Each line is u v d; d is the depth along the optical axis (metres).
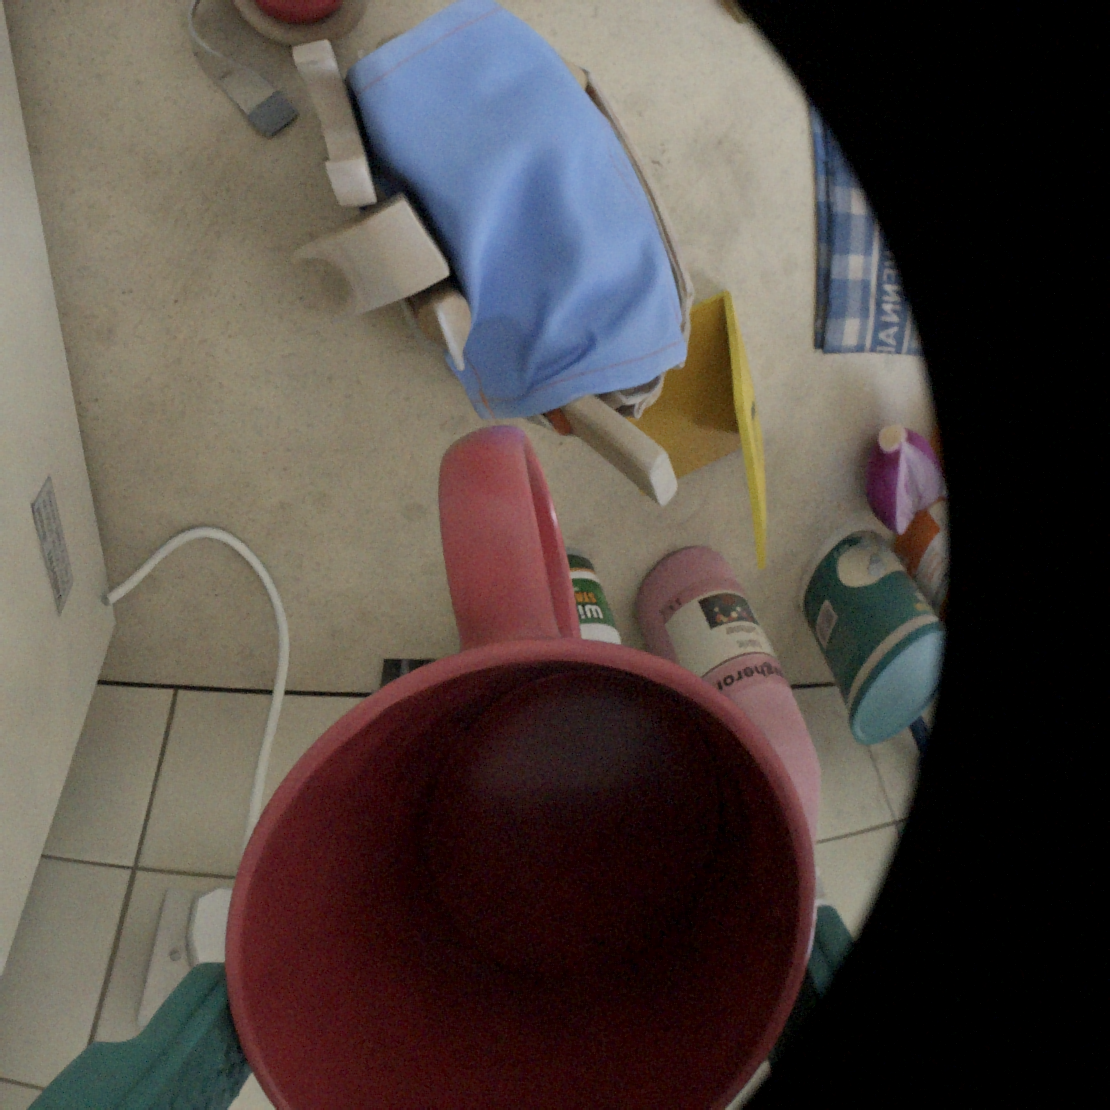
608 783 0.136
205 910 0.341
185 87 0.302
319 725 0.507
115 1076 0.077
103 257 0.367
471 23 0.170
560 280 0.217
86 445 0.442
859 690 0.272
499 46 0.173
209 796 0.474
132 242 0.359
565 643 0.072
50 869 0.445
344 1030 0.101
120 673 0.560
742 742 0.056
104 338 0.397
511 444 0.098
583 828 0.138
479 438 0.103
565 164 0.188
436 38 0.178
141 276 0.370
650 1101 0.060
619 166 0.201
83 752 0.519
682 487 0.358
